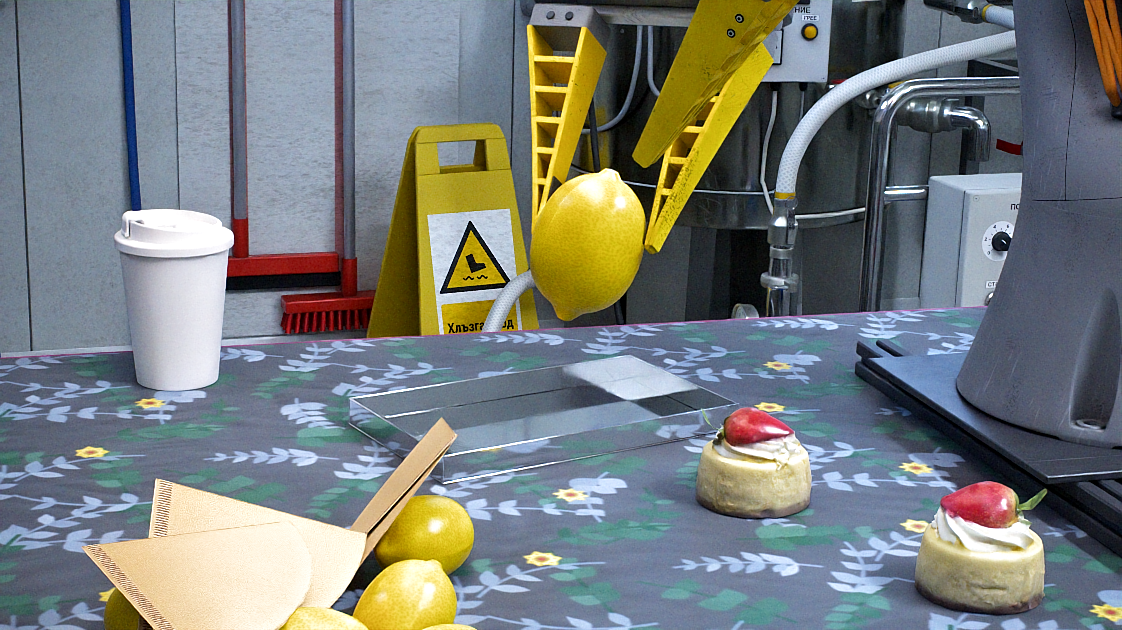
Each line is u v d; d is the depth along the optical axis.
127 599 1.019
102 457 1.414
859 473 1.428
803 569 1.250
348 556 1.132
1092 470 1.340
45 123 3.829
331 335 4.125
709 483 1.344
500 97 4.111
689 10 0.964
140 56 3.853
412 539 1.182
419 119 4.059
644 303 3.667
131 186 3.876
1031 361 1.420
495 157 3.738
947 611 1.193
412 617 1.061
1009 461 1.425
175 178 3.938
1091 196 1.389
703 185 3.557
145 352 1.563
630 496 1.368
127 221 1.541
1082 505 1.336
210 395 1.561
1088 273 1.395
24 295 3.903
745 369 1.673
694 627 1.159
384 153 4.054
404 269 3.848
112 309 3.967
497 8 4.058
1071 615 1.192
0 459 1.404
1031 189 1.439
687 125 0.906
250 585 1.053
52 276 3.911
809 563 1.260
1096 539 1.313
